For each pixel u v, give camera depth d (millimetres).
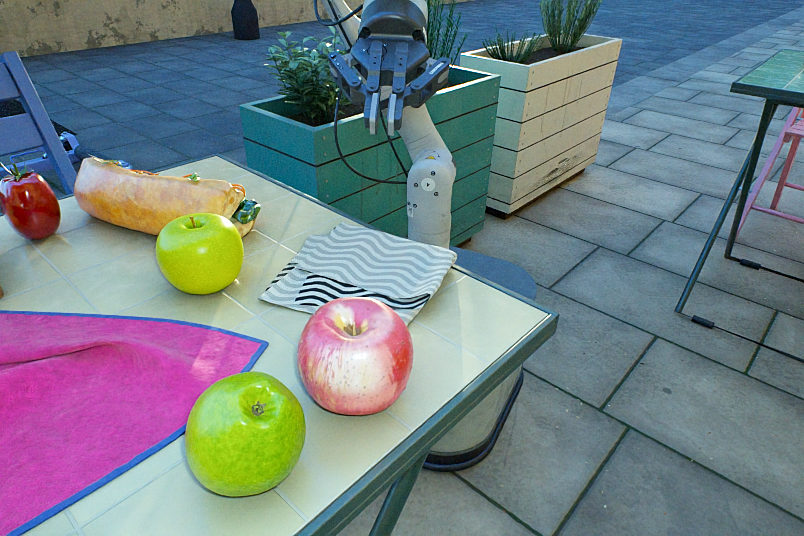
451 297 535
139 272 562
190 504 340
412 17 566
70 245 605
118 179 602
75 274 557
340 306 397
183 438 383
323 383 367
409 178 1087
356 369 361
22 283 541
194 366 433
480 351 467
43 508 334
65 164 998
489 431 1214
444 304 524
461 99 1646
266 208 693
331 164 1336
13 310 504
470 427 1147
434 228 1129
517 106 1969
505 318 507
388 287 535
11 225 589
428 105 1537
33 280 546
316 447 379
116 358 447
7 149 945
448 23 1637
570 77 2144
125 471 359
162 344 459
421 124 1080
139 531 325
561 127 2253
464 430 1146
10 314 496
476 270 1358
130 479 355
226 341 469
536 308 522
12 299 518
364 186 1459
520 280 1323
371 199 1501
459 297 535
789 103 1325
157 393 415
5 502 337
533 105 2001
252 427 308
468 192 1882
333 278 547
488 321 503
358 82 539
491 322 502
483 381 437
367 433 390
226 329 486
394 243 595
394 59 560
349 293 527
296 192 735
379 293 526
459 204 1866
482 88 1709
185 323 489
